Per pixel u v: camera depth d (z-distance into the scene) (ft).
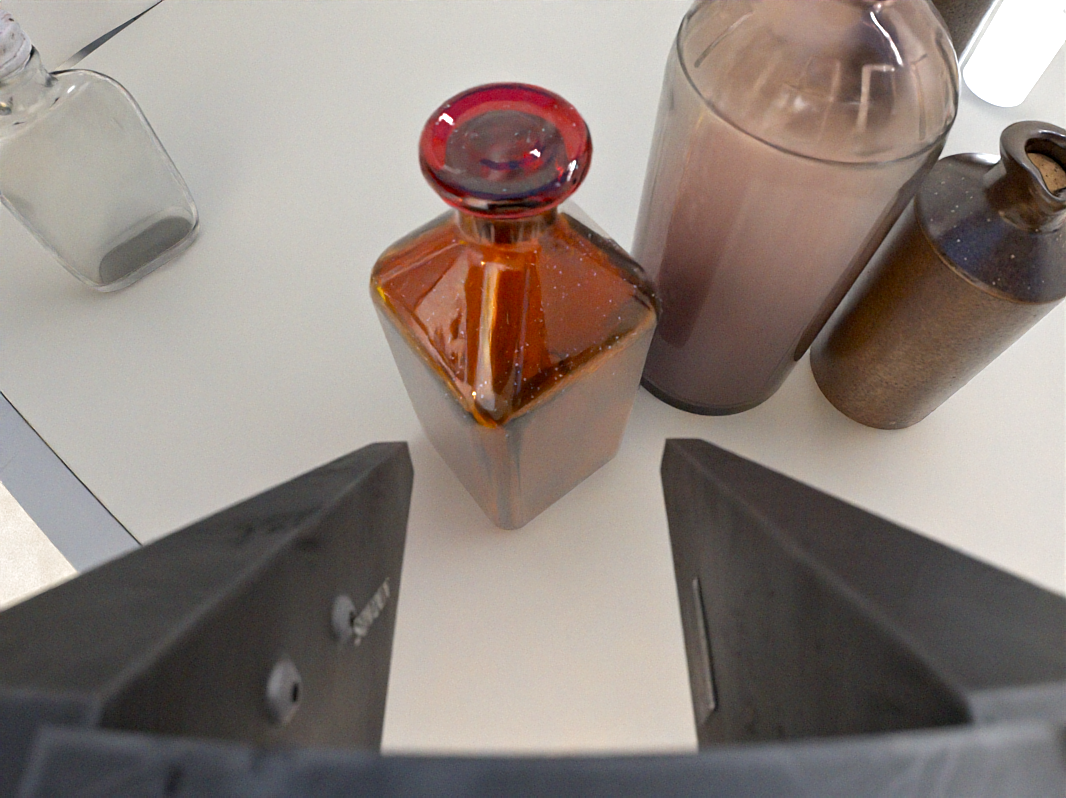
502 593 0.987
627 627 0.964
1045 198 0.660
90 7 1.467
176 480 1.061
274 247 1.247
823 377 1.090
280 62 1.463
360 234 1.256
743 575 0.260
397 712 0.919
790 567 0.210
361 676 0.306
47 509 1.051
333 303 1.194
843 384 1.047
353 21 1.516
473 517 1.034
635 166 1.316
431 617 0.973
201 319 1.185
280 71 1.450
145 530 1.027
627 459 1.069
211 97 1.422
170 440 1.090
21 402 1.122
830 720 0.176
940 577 0.177
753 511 0.250
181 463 1.073
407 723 0.913
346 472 0.334
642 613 0.972
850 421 1.091
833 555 0.198
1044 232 0.720
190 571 0.192
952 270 0.756
